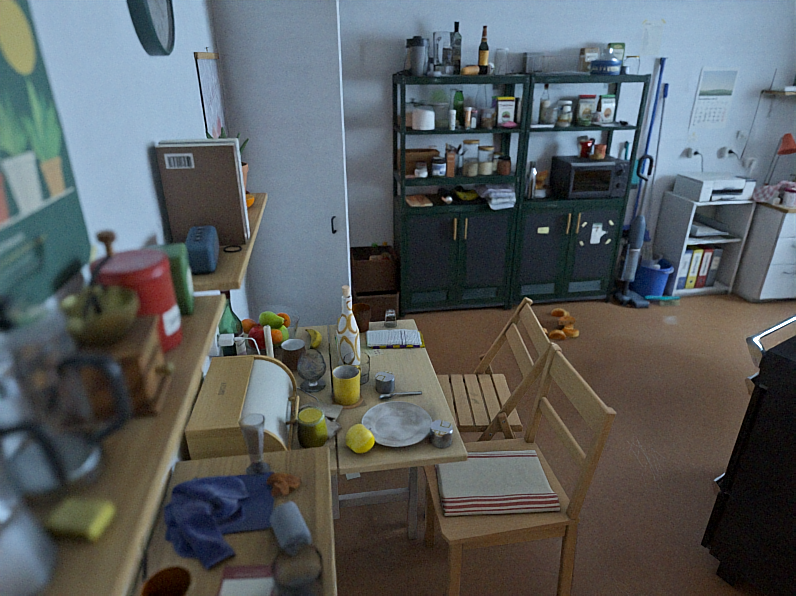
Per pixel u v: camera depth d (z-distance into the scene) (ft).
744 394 9.456
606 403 9.217
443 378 7.297
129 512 1.746
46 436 1.374
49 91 2.467
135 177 3.570
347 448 4.592
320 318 8.417
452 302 12.325
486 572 6.194
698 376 9.992
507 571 6.206
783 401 5.023
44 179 2.369
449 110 10.627
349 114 11.370
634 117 12.372
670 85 12.184
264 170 7.638
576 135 12.339
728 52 12.070
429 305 12.264
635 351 10.846
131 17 3.680
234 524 3.374
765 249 12.438
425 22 10.846
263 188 7.764
